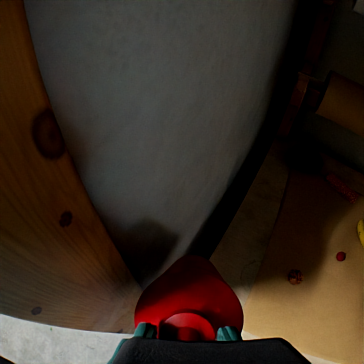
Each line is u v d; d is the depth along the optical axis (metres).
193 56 0.127
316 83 0.380
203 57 0.139
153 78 0.105
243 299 0.360
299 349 0.288
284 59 0.515
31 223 0.059
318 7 0.361
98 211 0.116
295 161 0.571
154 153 0.144
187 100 0.150
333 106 0.357
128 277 0.162
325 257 0.413
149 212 0.181
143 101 0.108
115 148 0.106
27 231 0.059
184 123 0.163
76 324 0.114
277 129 0.733
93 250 0.100
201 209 0.374
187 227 0.341
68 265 0.086
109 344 0.927
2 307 0.055
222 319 0.120
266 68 0.345
